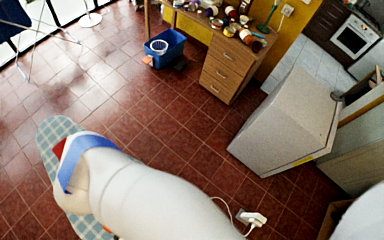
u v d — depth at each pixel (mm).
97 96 1724
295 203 1577
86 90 1731
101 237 531
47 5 1702
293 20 1338
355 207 92
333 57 2886
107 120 1635
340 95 2437
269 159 1339
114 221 120
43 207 1187
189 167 1581
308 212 1552
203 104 1892
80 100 1673
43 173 1304
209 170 1598
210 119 1827
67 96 1663
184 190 123
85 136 188
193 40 2263
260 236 1398
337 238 108
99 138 199
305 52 2735
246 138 1356
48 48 1894
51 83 1692
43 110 1547
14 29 1251
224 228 96
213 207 116
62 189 163
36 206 1175
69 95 1672
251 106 1989
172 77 1978
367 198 86
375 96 1268
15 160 1284
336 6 2244
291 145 1073
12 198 1145
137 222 109
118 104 1727
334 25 2465
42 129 650
